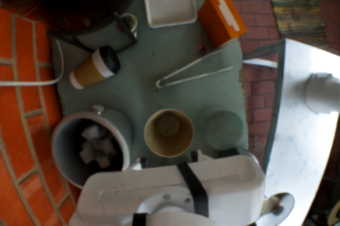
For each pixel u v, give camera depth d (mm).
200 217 103
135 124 413
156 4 355
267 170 673
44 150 319
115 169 344
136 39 374
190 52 384
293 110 624
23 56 270
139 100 402
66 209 346
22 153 252
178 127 413
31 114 296
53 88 379
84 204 150
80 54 375
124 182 182
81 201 155
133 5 357
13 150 230
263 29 1173
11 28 227
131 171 203
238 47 384
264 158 708
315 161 681
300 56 581
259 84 1260
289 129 640
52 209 297
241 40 1192
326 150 673
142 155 429
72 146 337
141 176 190
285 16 1143
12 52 240
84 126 381
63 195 351
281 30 1167
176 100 405
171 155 358
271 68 1212
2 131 210
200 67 391
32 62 300
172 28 371
